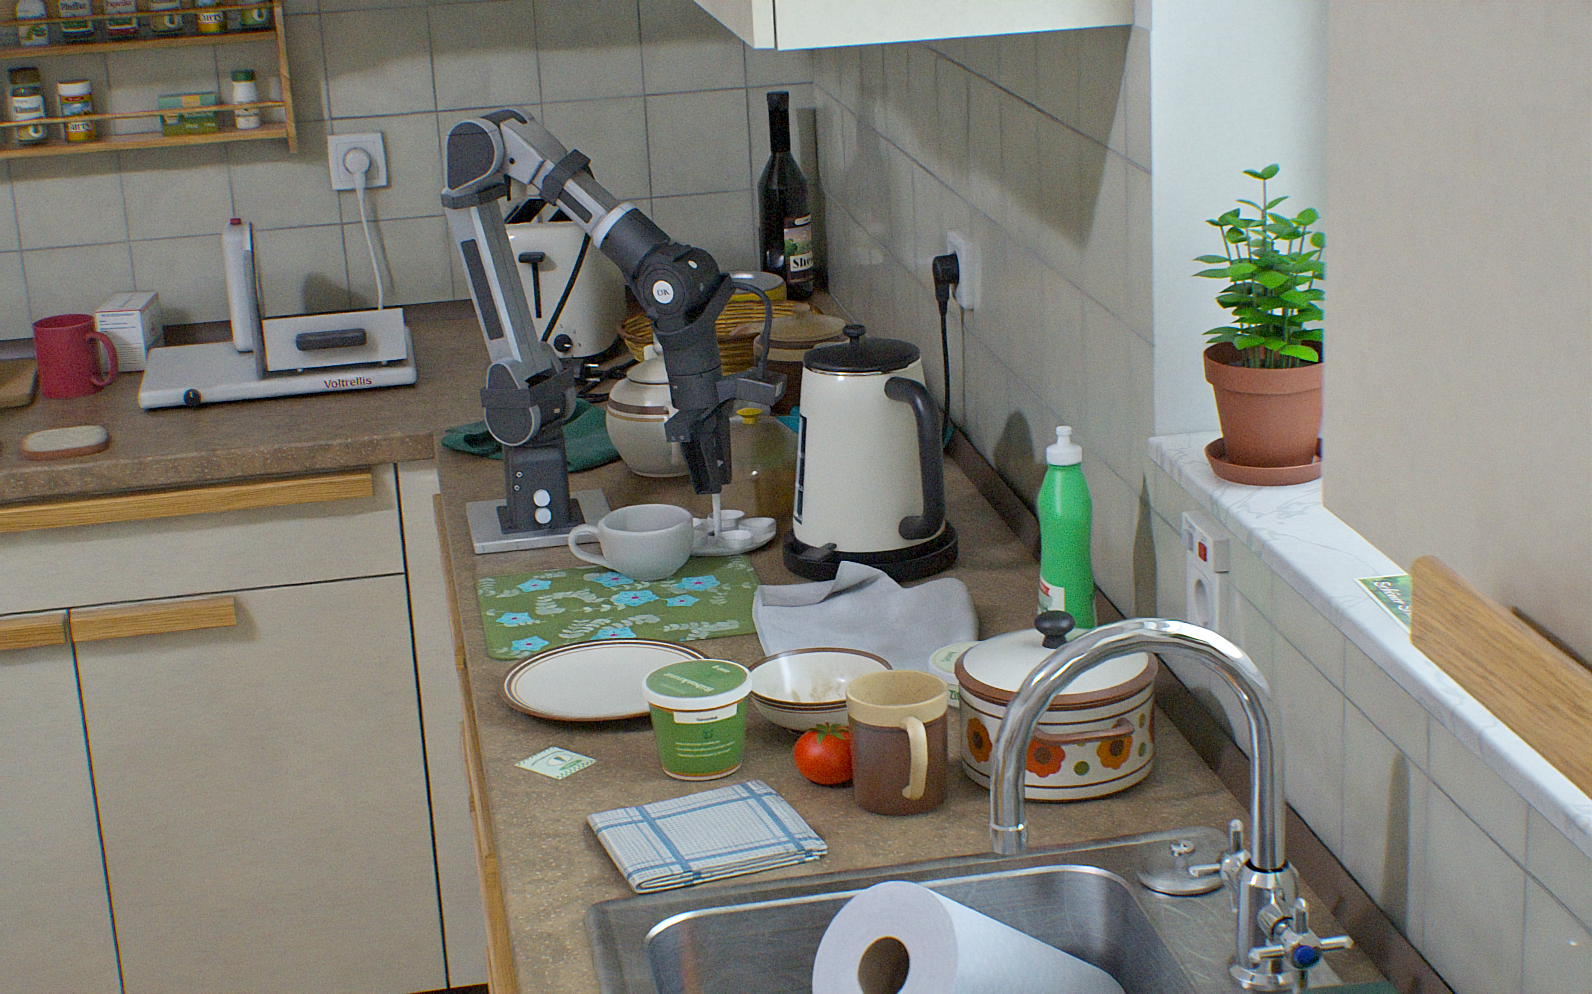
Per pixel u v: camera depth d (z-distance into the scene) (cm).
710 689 213.7
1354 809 187.6
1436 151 80.8
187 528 322.9
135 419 334.4
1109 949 196.0
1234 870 181.1
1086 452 250.4
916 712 204.1
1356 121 87.0
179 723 330.1
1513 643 71.7
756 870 198.4
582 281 344.6
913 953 176.7
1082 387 249.5
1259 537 200.3
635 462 297.2
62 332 343.3
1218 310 225.2
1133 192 226.4
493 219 274.3
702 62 376.4
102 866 333.8
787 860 199.2
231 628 327.6
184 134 362.0
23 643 320.4
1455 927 171.1
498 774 219.0
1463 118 78.6
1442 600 76.2
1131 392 233.2
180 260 371.4
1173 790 209.1
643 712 225.4
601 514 282.1
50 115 362.4
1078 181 243.6
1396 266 84.9
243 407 337.4
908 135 317.3
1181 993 181.0
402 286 378.1
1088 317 244.9
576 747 223.7
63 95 357.4
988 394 288.9
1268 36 218.8
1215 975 179.0
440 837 340.9
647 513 268.3
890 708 203.8
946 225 301.4
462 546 277.9
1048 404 263.0
